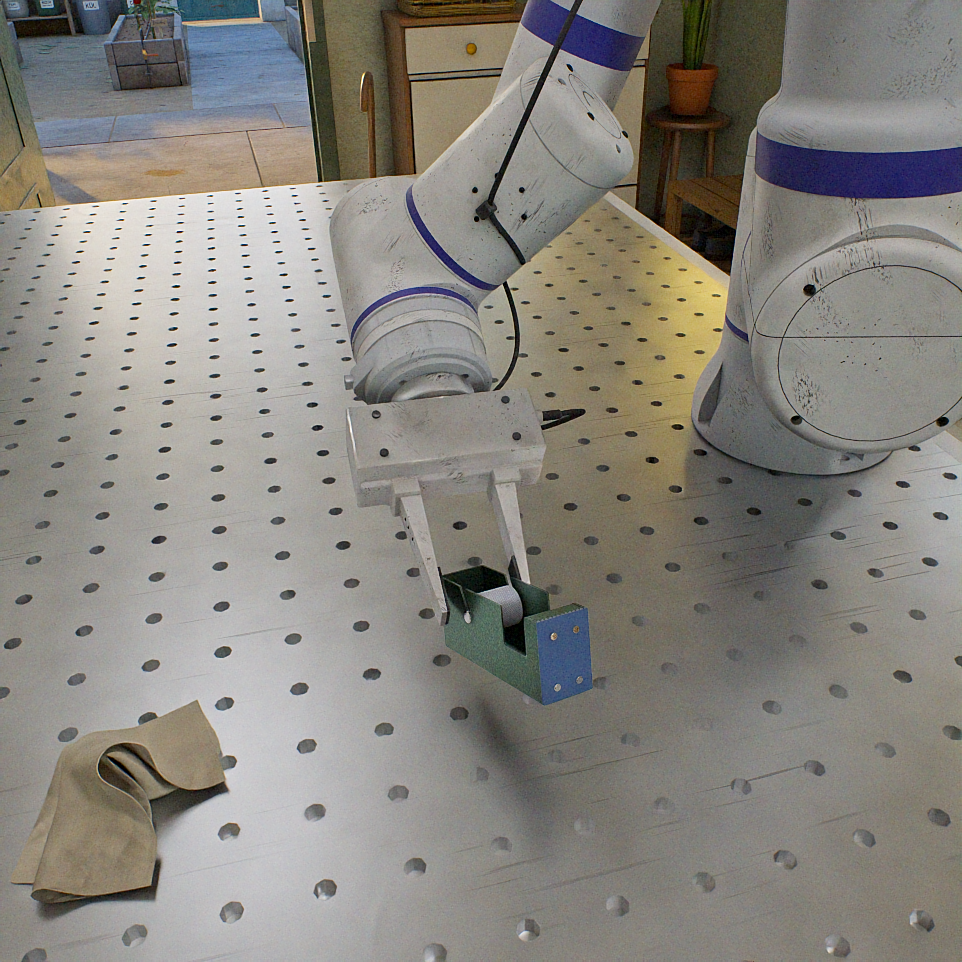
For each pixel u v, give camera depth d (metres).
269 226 1.483
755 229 0.627
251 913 0.477
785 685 0.608
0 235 1.473
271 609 0.683
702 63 3.054
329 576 0.715
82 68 8.388
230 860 0.504
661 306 1.167
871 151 0.529
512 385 0.987
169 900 0.484
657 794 0.536
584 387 0.980
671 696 0.602
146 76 7.333
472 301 0.676
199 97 6.974
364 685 0.615
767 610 0.672
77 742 0.548
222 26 11.010
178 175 4.985
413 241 0.648
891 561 0.718
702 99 3.000
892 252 0.548
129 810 0.514
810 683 0.609
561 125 0.582
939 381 0.585
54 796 0.540
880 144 0.526
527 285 1.238
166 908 0.480
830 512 0.776
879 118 0.527
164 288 1.254
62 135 5.921
